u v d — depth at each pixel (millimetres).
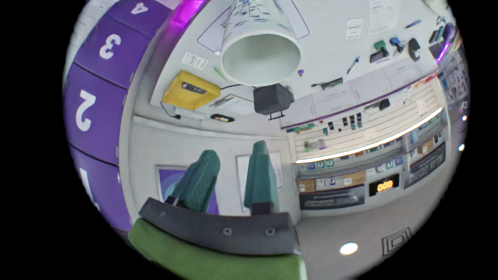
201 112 778
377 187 1014
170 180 505
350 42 328
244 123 1305
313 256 448
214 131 964
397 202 613
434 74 589
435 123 602
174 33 851
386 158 1115
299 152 2037
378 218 598
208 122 946
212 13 218
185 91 495
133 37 280
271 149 1543
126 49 253
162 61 721
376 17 220
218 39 290
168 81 410
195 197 64
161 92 474
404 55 360
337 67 461
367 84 1339
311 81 552
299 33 301
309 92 664
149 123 528
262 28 123
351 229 704
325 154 1778
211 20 234
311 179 1577
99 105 136
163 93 486
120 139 199
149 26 351
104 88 162
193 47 295
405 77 971
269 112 544
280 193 1341
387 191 892
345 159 1558
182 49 291
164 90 464
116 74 214
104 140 127
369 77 1338
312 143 1873
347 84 1519
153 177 426
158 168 475
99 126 121
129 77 265
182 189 61
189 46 288
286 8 231
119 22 198
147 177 392
